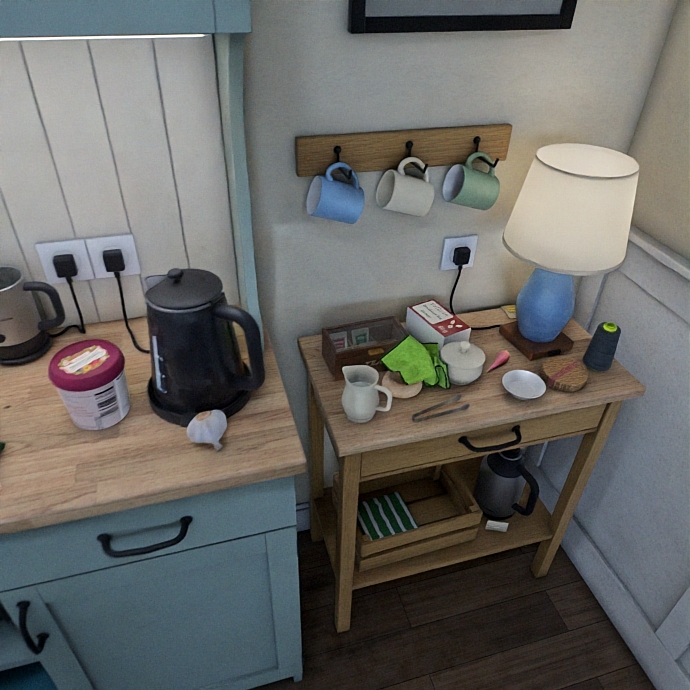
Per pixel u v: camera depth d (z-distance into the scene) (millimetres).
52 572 917
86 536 889
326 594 1655
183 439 918
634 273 1331
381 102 1089
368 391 1077
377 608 1625
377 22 981
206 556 1006
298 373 1440
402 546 1476
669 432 1316
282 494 962
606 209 1047
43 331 1075
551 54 1126
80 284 1107
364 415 1103
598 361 1252
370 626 1584
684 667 1381
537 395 1178
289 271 1255
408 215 1254
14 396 988
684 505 1305
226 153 1011
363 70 1045
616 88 1210
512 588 1684
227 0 632
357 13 964
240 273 1111
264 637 1254
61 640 1035
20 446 898
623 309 1400
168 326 851
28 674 1338
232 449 904
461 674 1489
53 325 1053
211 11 634
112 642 1100
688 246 1195
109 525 889
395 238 1281
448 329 1274
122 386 922
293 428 944
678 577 1356
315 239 1226
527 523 1608
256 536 1011
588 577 1686
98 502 818
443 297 1423
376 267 1313
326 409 1154
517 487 1528
